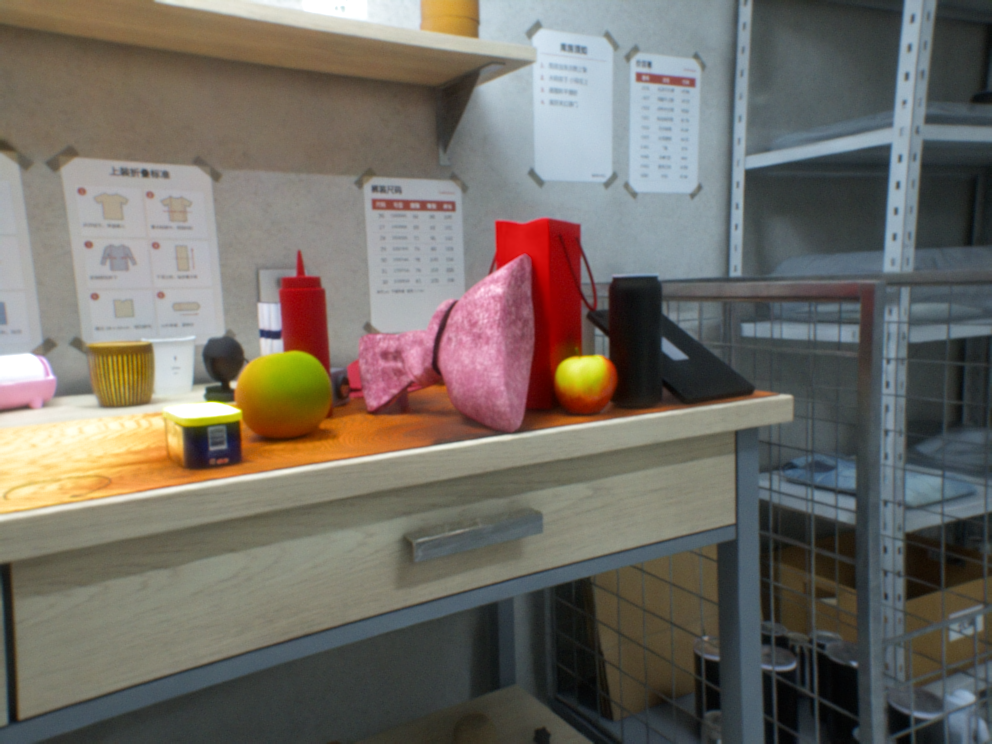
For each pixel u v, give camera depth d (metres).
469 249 1.695
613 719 1.736
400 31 1.322
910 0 1.662
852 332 1.807
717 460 1.104
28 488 0.736
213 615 0.774
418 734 1.580
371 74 1.518
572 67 1.785
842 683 1.622
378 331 1.605
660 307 1.024
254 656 0.800
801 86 2.153
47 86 1.300
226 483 0.736
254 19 1.209
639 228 1.927
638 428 0.984
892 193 1.709
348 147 1.543
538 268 1.025
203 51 1.374
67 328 1.337
